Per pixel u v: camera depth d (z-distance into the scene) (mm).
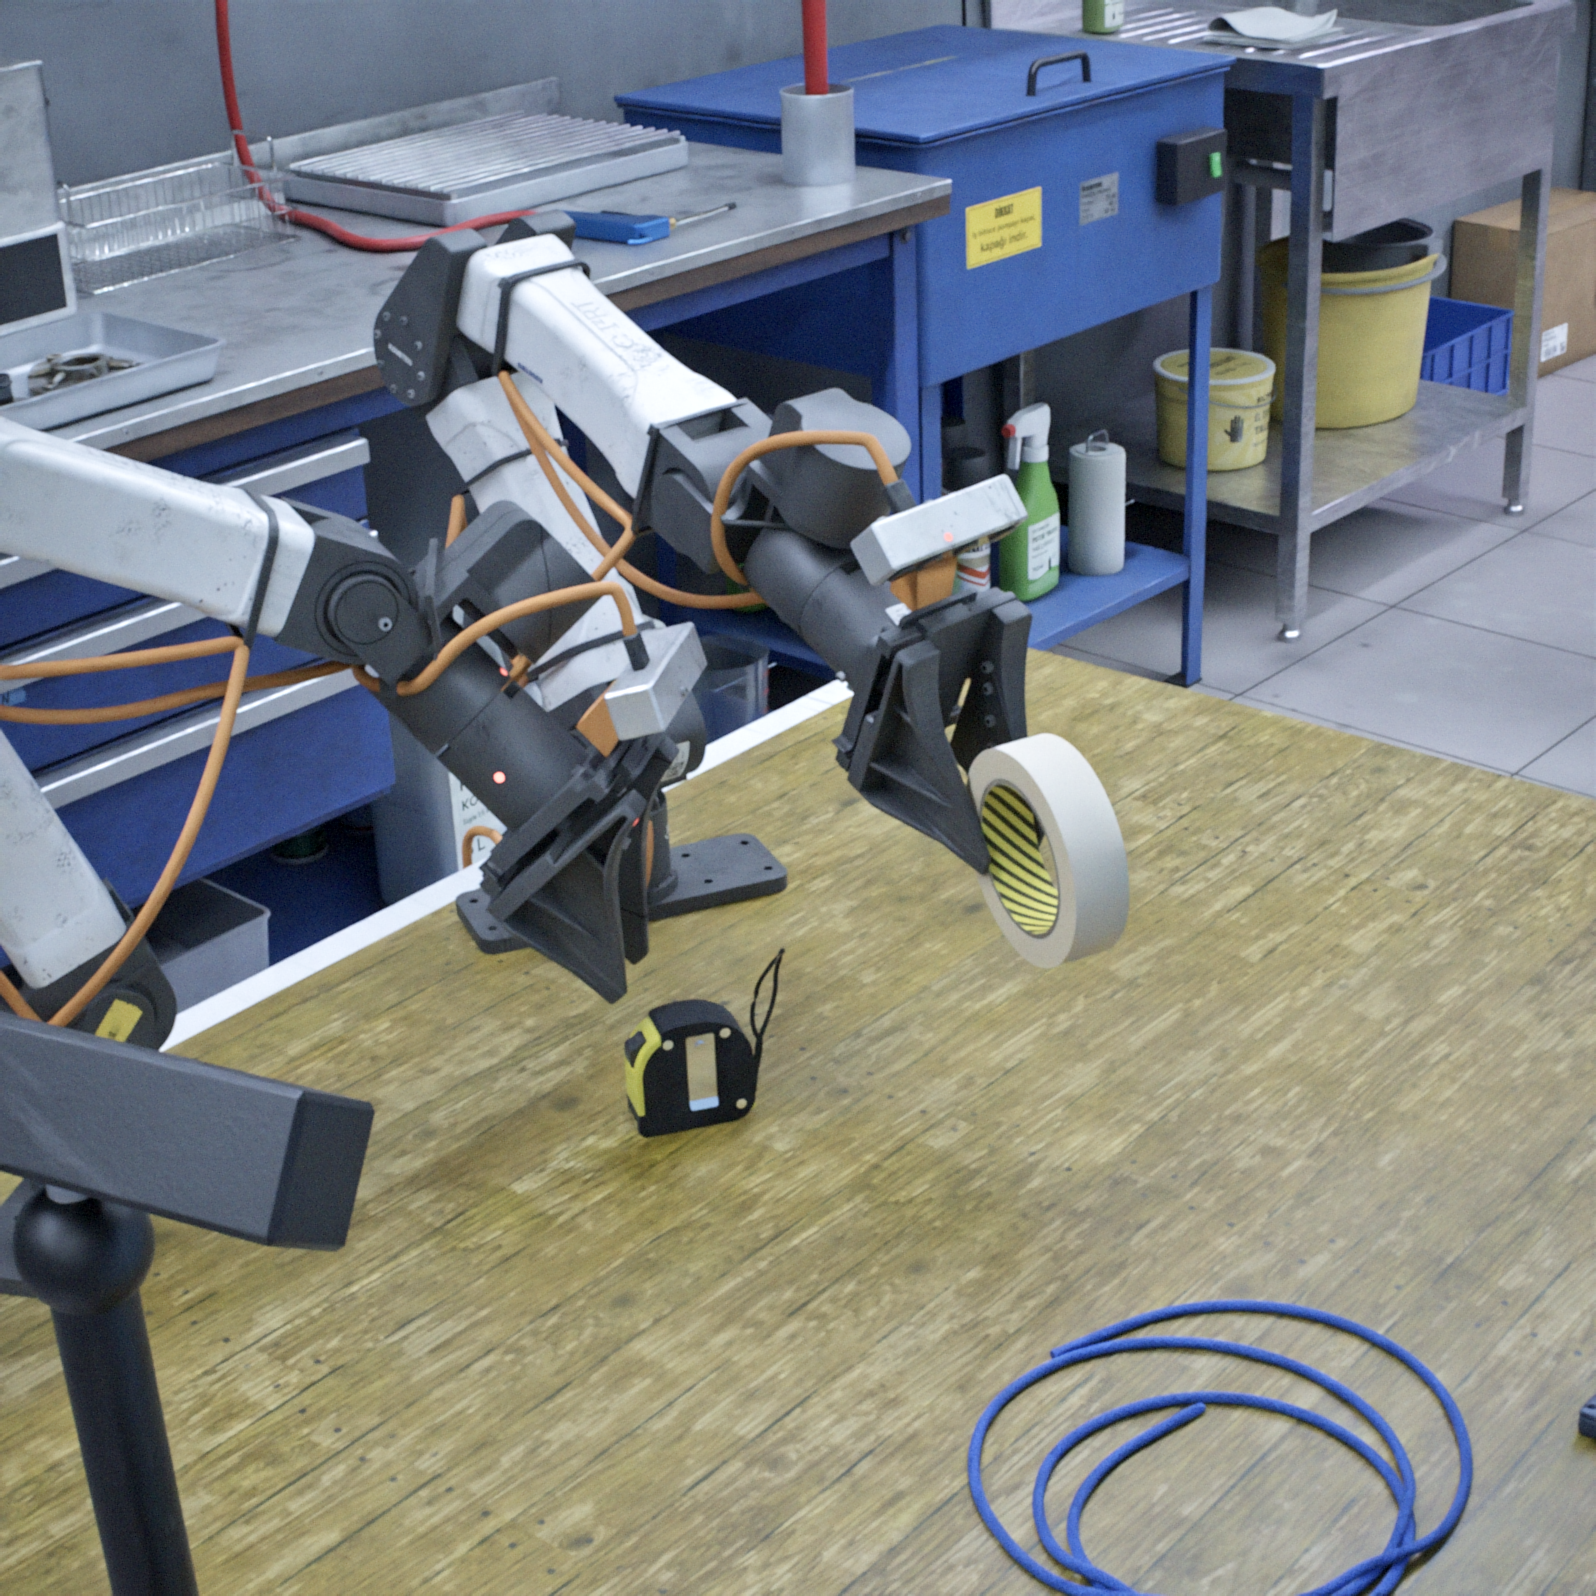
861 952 1562
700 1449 1153
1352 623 4042
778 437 1314
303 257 2718
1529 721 3685
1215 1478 1121
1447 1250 1264
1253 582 4215
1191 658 3820
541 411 1560
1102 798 1251
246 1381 1207
